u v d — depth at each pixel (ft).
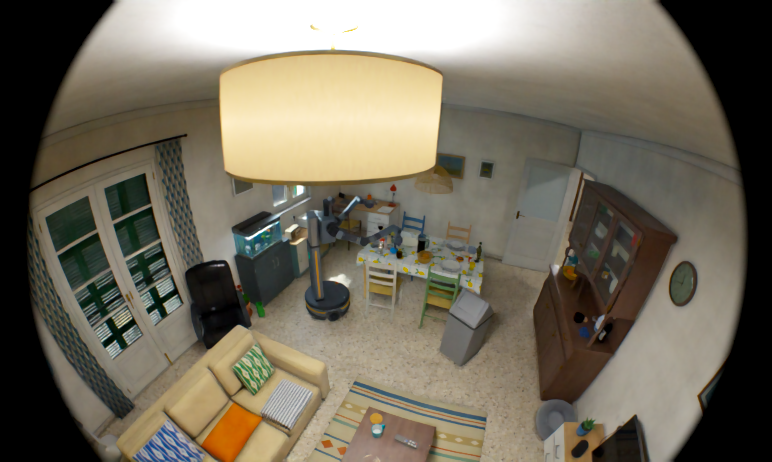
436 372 8.972
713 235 2.713
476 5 1.076
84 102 1.794
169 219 7.221
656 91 1.323
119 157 4.976
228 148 1.381
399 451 5.175
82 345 3.900
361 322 11.151
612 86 1.843
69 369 3.400
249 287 10.992
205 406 4.925
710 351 2.158
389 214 15.726
